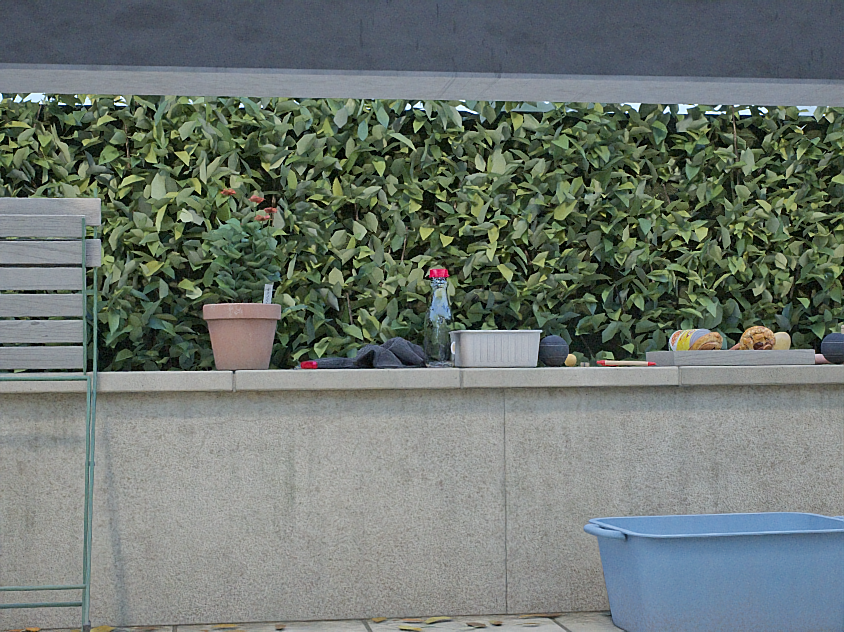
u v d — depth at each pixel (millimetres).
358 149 3747
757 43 505
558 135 3739
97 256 3173
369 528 3268
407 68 487
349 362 3343
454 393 3306
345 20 485
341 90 511
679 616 2905
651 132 3893
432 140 3756
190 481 3220
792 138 4028
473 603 3292
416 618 3271
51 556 3173
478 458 3308
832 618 2972
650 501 3357
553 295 3920
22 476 3172
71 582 3177
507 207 3734
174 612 3203
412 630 3116
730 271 3907
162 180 3622
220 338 3294
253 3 481
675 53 501
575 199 3851
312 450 3258
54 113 3692
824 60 508
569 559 3326
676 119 3994
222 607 3218
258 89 508
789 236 3868
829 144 4042
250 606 3226
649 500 3357
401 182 3877
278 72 482
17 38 470
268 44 481
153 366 3676
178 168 3596
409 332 3780
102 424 3199
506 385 3293
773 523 3306
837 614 2974
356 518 3265
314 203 3725
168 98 3614
